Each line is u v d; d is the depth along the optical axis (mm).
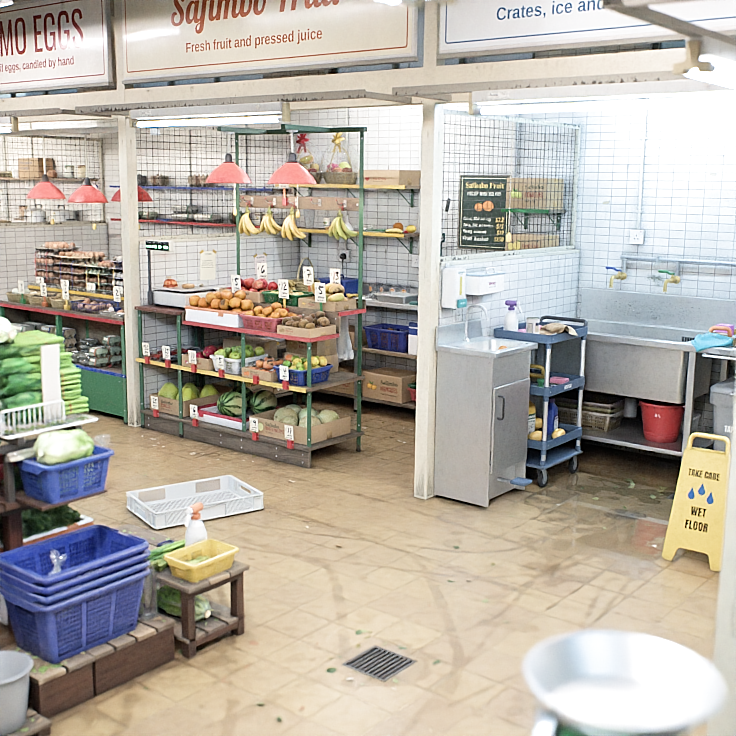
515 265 5871
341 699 3321
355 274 7715
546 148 6558
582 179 6430
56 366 3364
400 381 7204
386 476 5862
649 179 6153
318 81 5501
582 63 4528
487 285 5411
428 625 3887
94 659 3281
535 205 6398
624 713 1302
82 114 6468
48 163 9876
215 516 5082
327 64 5385
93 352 7186
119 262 7368
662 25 2553
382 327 7534
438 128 5097
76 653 3289
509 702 3316
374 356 7710
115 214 9439
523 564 4528
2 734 2991
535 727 3165
